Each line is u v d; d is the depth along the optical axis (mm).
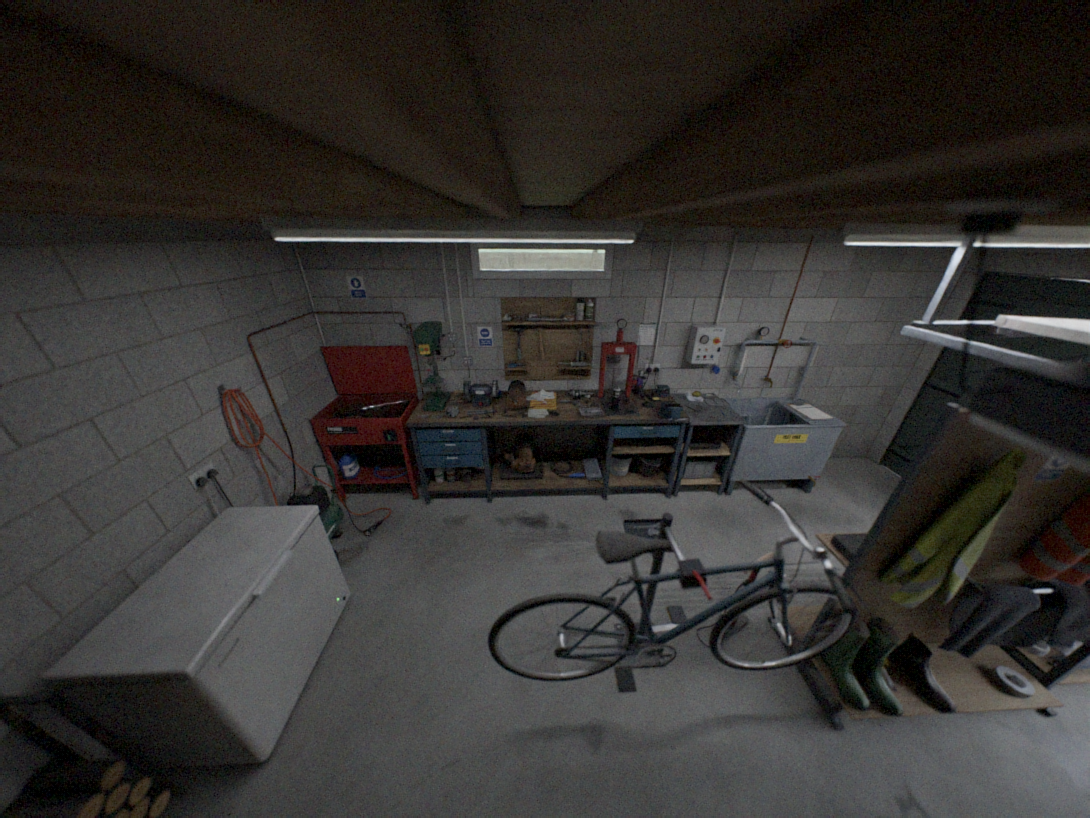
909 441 3526
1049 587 1741
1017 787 1588
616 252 2856
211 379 2012
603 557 1245
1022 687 1820
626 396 3248
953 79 252
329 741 1718
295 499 2477
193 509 1894
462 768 1635
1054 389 612
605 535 1322
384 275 2856
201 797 1542
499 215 1151
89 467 1453
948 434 1317
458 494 3356
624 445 3184
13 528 1238
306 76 135
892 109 295
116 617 1423
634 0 325
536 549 2778
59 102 373
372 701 1867
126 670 1251
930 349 3320
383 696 1888
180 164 502
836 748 1708
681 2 327
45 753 1308
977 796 1562
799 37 382
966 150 245
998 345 2852
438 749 1695
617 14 346
